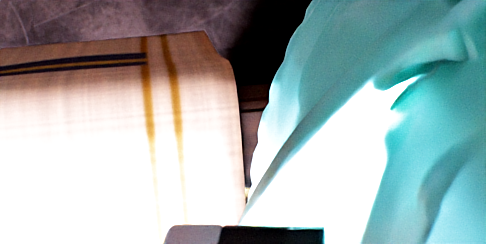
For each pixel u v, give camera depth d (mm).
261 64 1043
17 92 274
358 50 119
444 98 79
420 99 85
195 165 277
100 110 272
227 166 278
